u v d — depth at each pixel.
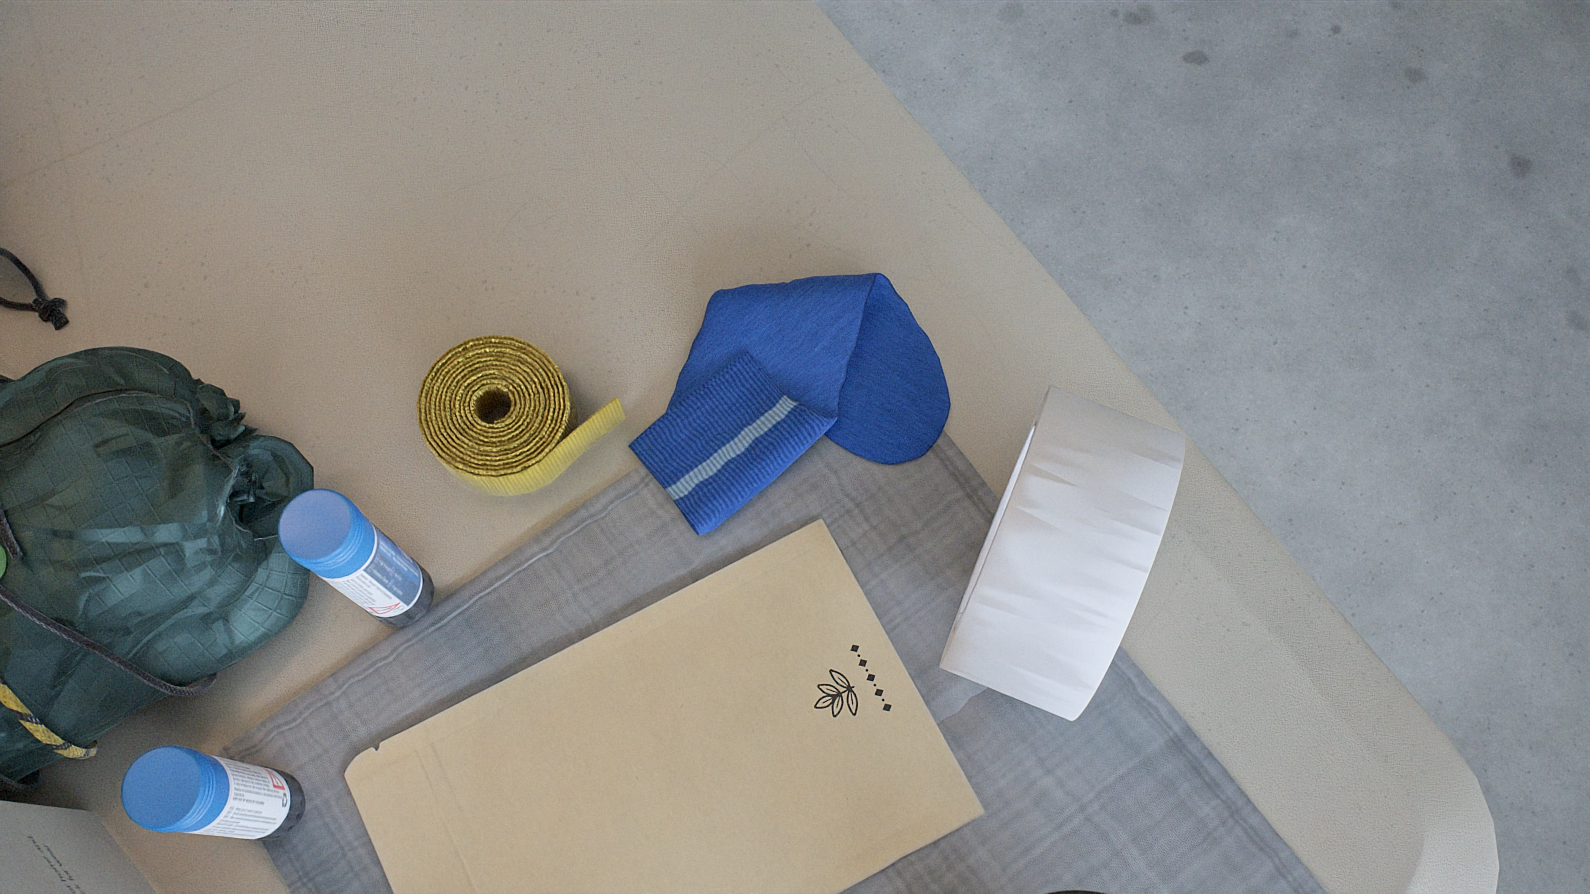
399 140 0.618
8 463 0.497
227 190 0.611
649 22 0.636
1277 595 0.560
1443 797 0.535
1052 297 0.605
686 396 0.576
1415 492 1.331
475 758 0.532
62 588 0.482
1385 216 1.420
